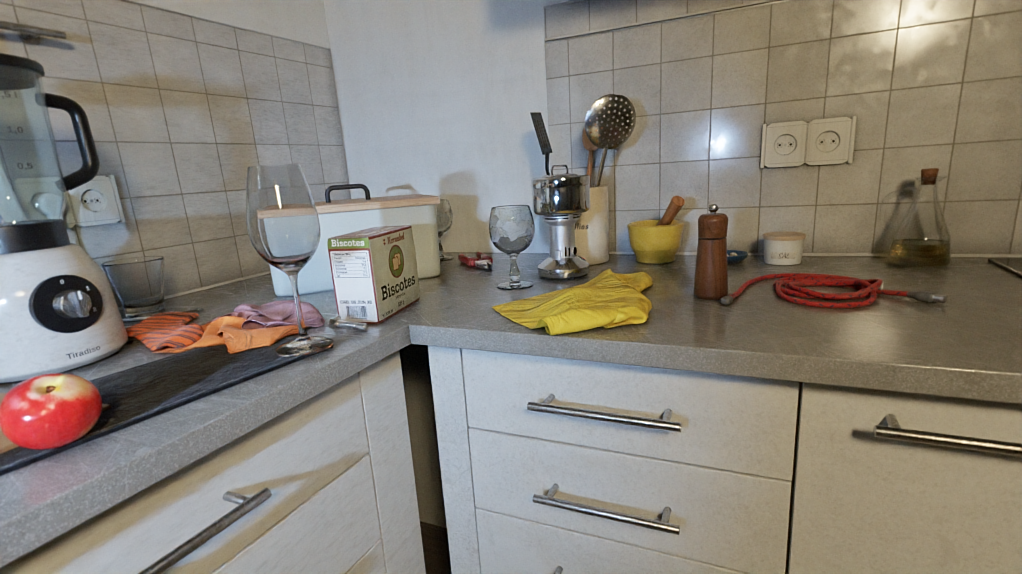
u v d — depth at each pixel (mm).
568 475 773
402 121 1406
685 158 1130
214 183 1151
